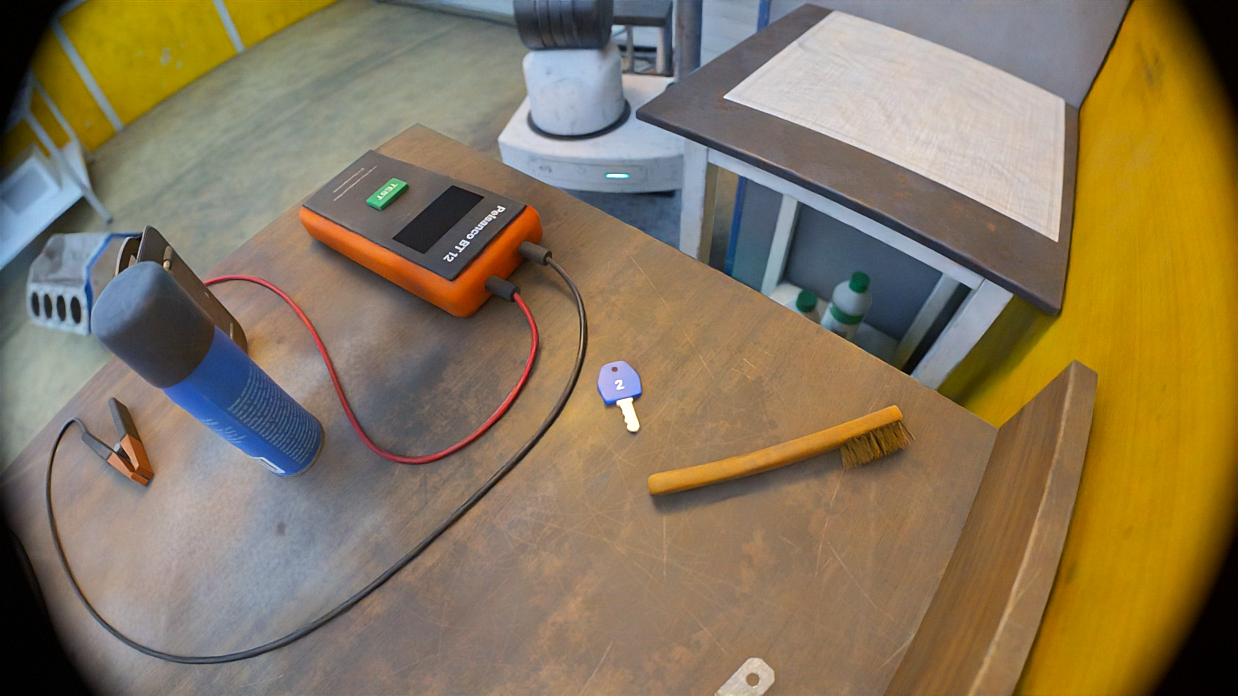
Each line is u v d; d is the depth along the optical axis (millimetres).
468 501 264
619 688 209
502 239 339
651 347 322
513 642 223
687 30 878
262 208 1879
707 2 1922
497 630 226
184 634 215
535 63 846
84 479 270
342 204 368
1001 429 265
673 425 290
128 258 235
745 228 1101
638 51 1151
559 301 348
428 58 2590
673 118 477
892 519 248
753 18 1848
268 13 3216
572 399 303
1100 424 199
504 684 211
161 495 266
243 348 329
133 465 279
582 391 306
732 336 324
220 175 2088
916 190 404
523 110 993
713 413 293
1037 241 365
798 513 255
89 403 311
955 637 170
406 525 259
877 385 297
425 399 307
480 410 301
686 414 293
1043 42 490
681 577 239
